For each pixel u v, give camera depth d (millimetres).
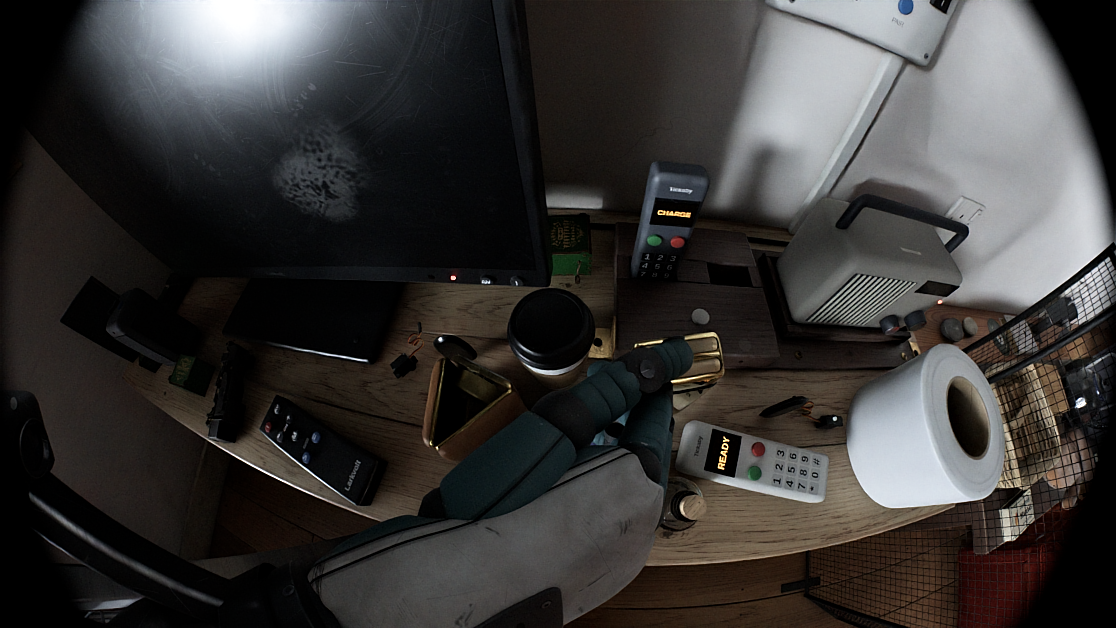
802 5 147
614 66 262
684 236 264
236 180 189
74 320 210
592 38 240
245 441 276
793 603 471
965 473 119
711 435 244
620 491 76
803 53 203
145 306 258
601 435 164
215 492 628
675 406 209
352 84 133
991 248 293
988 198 227
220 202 211
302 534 618
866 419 222
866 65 186
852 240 211
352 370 324
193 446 593
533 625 59
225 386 282
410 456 273
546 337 215
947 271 187
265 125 148
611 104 299
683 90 271
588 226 360
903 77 176
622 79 272
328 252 275
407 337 343
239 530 597
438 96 143
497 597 55
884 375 235
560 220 368
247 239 263
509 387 239
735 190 368
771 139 295
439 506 71
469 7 103
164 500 450
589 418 92
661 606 526
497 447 81
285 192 204
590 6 213
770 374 292
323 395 309
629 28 226
